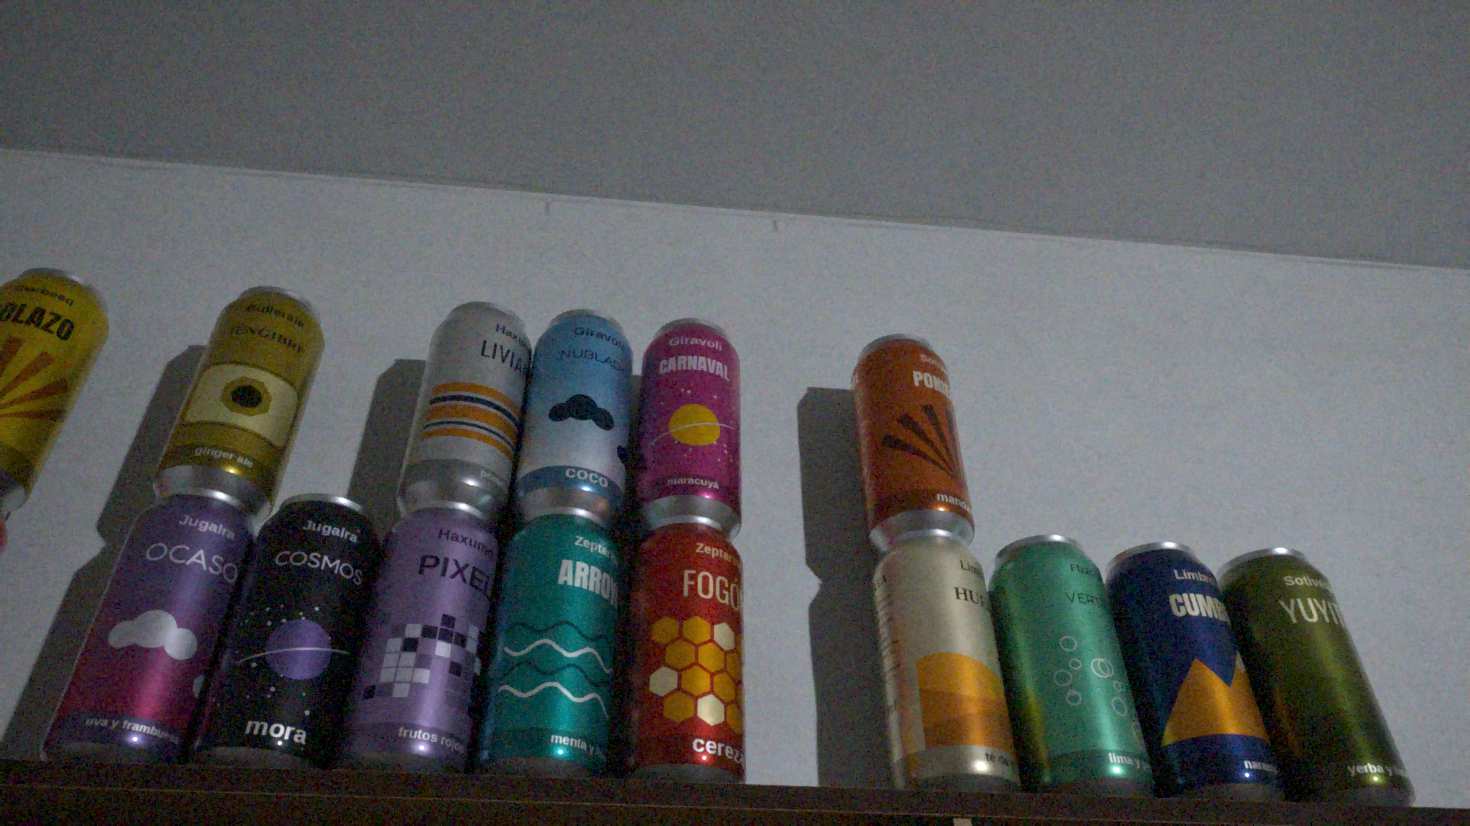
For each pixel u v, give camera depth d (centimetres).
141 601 52.9
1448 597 71.4
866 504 65.3
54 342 63.5
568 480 60.3
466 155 84.2
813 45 78.3
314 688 52.0
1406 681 66.9
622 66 79.2
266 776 47.9
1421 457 79.2
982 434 75.8
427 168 85.0
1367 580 71.5
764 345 78.9
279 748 49.5
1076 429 77.1
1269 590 61.6
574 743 51.2
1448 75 81.0
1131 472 75.1
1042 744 55.0
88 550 62.5
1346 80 81.1
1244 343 84.8
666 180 86.2
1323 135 84.4
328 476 67.5
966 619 57.7
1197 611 59.5
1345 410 81.4
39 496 64.4
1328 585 62.2
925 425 65.9
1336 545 73.1
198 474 58.3
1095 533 71.4
